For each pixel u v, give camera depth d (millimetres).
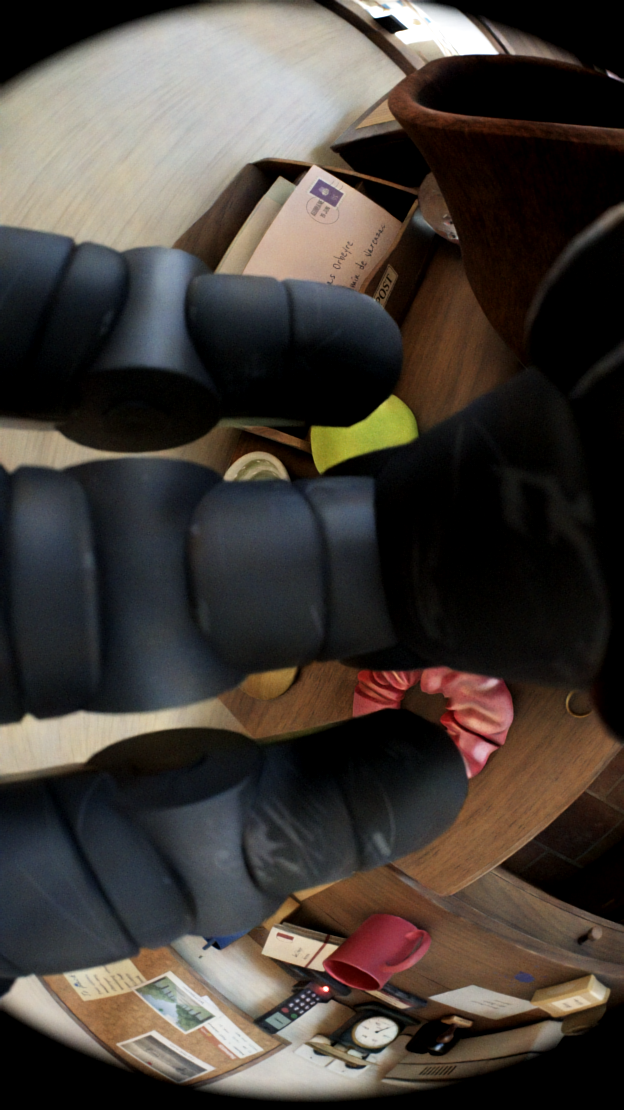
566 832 628
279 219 166
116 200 152
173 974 243
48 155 78
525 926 188
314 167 150
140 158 134
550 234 57
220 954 341
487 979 137
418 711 210
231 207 192
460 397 205
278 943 286
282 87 128
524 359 139
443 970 180
